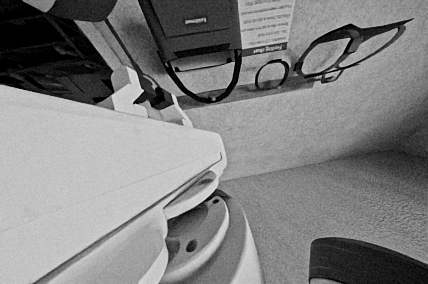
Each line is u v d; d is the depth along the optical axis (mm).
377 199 640
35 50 1011
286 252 495
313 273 68
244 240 50
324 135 734
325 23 337
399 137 894
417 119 755
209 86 418
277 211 668
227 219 61
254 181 928
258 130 616
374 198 648
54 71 1161
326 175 864
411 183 696
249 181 937
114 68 332
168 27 213
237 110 507
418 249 442
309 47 336
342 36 298
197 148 77
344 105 576
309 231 552
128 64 340
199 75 387
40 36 1008
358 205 627
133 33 296
